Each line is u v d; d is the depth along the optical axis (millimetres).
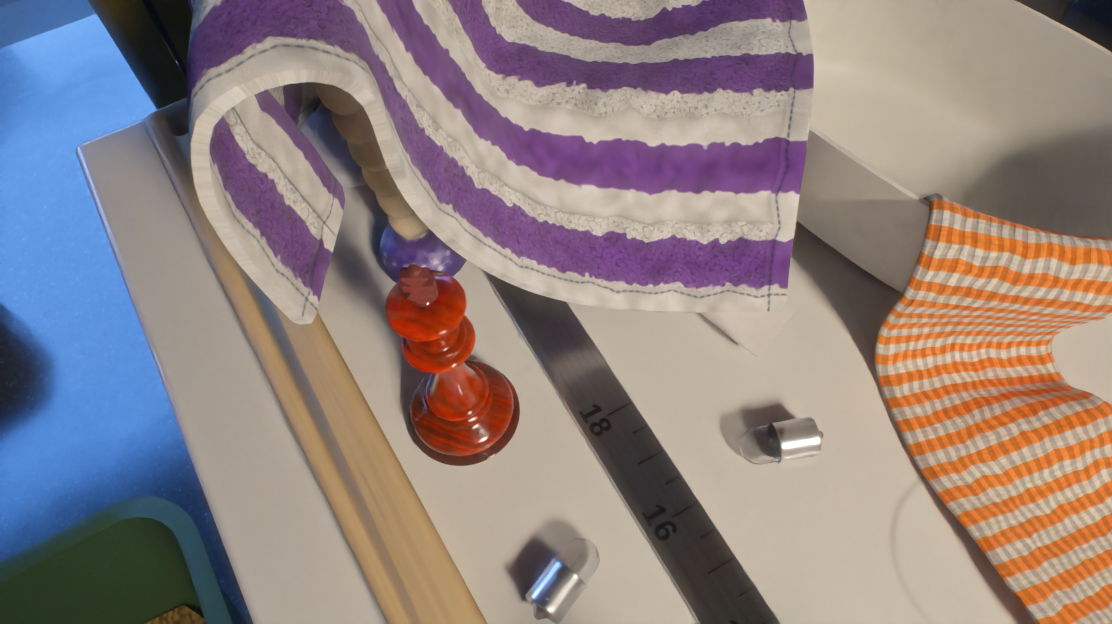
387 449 292
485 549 289
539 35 327
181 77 1005
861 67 391
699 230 317
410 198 235
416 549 272
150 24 933
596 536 290
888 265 316
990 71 354
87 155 392
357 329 337
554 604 263
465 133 276
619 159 312
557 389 318
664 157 310
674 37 331
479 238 273
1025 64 341
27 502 1191
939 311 289
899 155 376
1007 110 359
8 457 1228
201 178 191
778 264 314
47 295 1382
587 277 310
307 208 250
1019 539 278
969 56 357
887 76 388
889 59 383
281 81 180
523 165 304
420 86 252
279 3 189
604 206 316
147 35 941
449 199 261
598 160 312
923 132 382
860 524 290
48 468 1218
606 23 344
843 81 393
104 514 677
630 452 303
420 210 241
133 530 690
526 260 292
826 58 391
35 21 1758
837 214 318
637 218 317
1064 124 341
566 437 310
